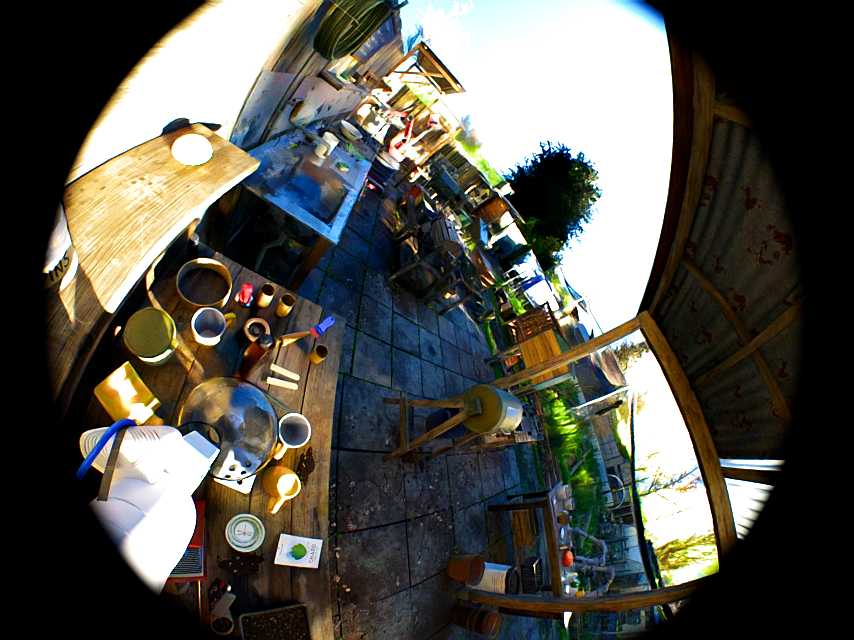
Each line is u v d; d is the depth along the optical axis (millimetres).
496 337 5060
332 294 1934
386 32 734
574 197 15283
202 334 445
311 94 803
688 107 307
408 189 5362
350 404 1576
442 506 1683
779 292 245
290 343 670
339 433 1395
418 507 1510
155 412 283
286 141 958
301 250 1690
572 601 686
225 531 266
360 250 2561
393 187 4542
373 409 1714
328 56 448
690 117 332
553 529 1510
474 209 7881
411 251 3255
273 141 806
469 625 859
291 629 193
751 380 430
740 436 473
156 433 85
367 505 1238
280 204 769
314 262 1021
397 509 1371
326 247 961
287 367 626
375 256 2751
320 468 548
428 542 1364
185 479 102
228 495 330
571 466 5994
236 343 525
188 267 447
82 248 76
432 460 1899
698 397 889
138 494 53
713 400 733
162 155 171
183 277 445
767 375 316
